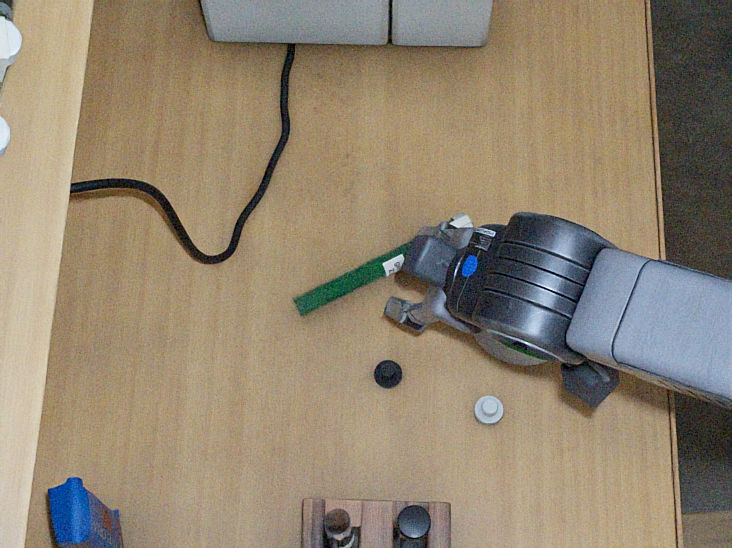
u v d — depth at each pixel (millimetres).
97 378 886
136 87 971
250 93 968
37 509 853
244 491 855
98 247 922
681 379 539
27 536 846
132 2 999
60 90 618
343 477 858
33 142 604
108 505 853
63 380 886
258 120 959
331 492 854
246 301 906
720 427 1787
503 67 973
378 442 867
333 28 948
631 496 851
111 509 852
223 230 926
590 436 866
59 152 607
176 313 903
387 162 945
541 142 949
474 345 891
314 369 886
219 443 868
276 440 868
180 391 882
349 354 890
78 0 638
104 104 966
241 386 882
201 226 927
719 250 1886
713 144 1950
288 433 870
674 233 1897
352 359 889
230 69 976
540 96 964
